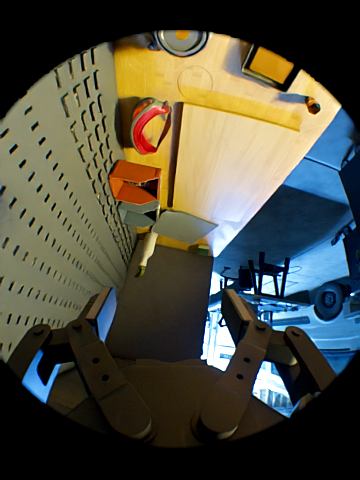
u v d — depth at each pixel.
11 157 0.201
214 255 1.205
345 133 1.128
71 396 0.340
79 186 0.385
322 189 1.652
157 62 0.354
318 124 0.395
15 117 0.183
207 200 0.718
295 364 0.091
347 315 1.559
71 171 0.342
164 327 1.005
